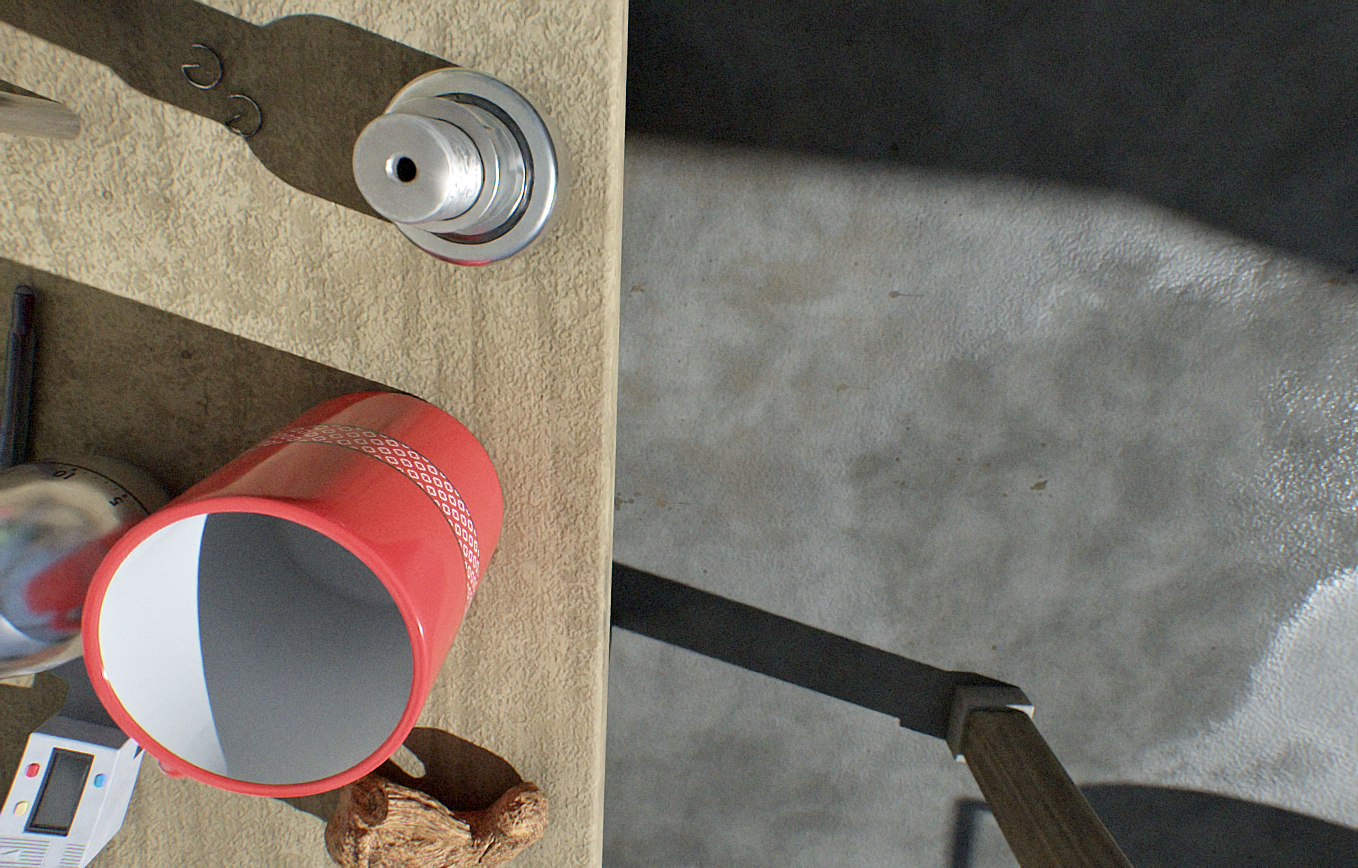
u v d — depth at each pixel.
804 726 1.346
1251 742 1.353
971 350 1.162
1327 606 1.280
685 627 1.293
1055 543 1.250
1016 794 1.113
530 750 0.310
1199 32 1.044
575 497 0.280
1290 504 1.231
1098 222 1.110
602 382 0.268
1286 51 1.053
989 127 1.075
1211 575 1.266
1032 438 1.200
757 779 1.377
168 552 0.210
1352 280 1.135
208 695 0.217
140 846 0.322
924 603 1.280
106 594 0.187
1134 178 1.094
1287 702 1.331
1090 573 1.265
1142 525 1.241
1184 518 1.238
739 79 1.057
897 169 1.089
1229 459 1.210
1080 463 1.212
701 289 1.135
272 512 0.180
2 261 0.257
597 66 0.240
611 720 1.343
